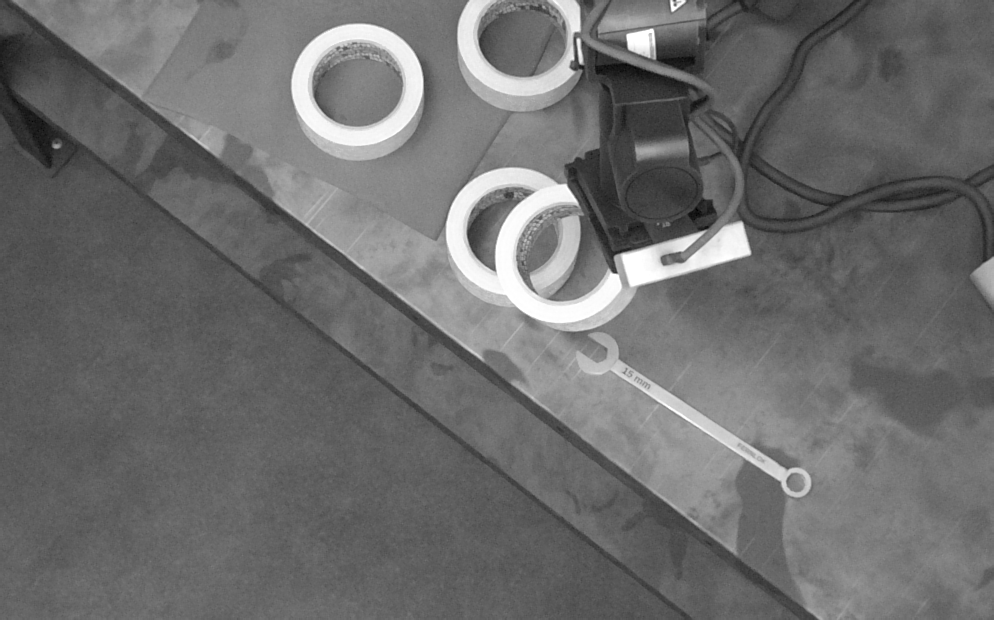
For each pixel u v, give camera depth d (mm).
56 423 2561
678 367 1680
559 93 1727
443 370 2307
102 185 2651
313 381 2580
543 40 1760
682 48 1359
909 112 1746
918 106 1748
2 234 2631
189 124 1737
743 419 1668
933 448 1663
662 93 1368
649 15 1345
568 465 2277
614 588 2509
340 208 1717
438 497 2539
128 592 2502
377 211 1716
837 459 1660
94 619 2492
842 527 1644
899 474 1657
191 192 2364
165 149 2379
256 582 2507
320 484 2543
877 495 1652
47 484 2539
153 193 2364
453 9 1768
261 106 1741
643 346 1685
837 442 1664
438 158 1729
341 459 2552
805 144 1737
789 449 1662
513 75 1751
